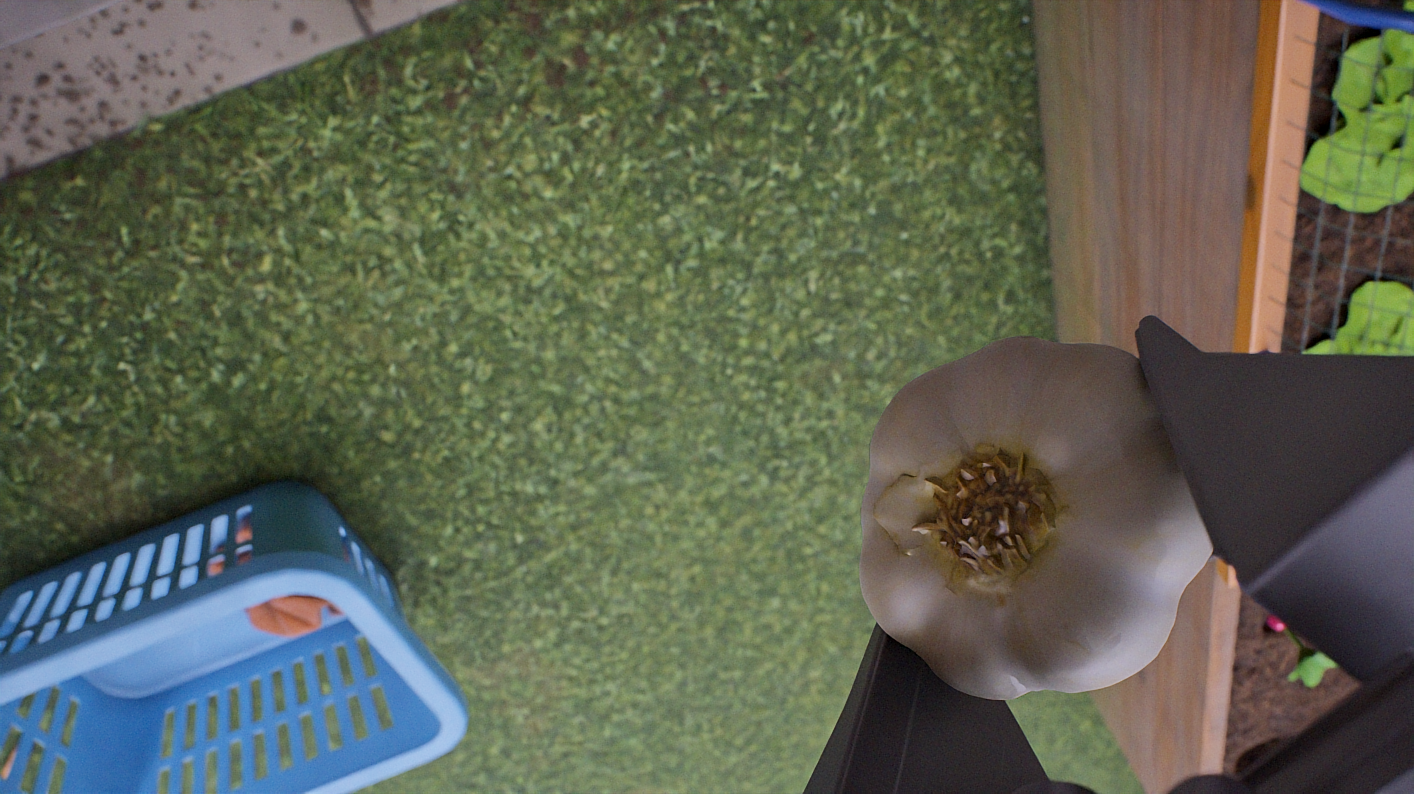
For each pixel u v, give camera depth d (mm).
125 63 1051
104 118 1076
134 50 1046
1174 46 987
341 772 1486
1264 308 1020
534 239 1287
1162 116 1061
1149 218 1168
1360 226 1077
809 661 2001
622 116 1219
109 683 1574
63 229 1139
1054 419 142
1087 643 144
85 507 1370
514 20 1121
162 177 1131
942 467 149
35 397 1255
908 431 152
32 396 1253
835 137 1307
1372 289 1128
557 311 1364
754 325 1460
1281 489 90
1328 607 85
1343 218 1068
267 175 1158
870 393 1598
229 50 1068
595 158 1244
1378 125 956
